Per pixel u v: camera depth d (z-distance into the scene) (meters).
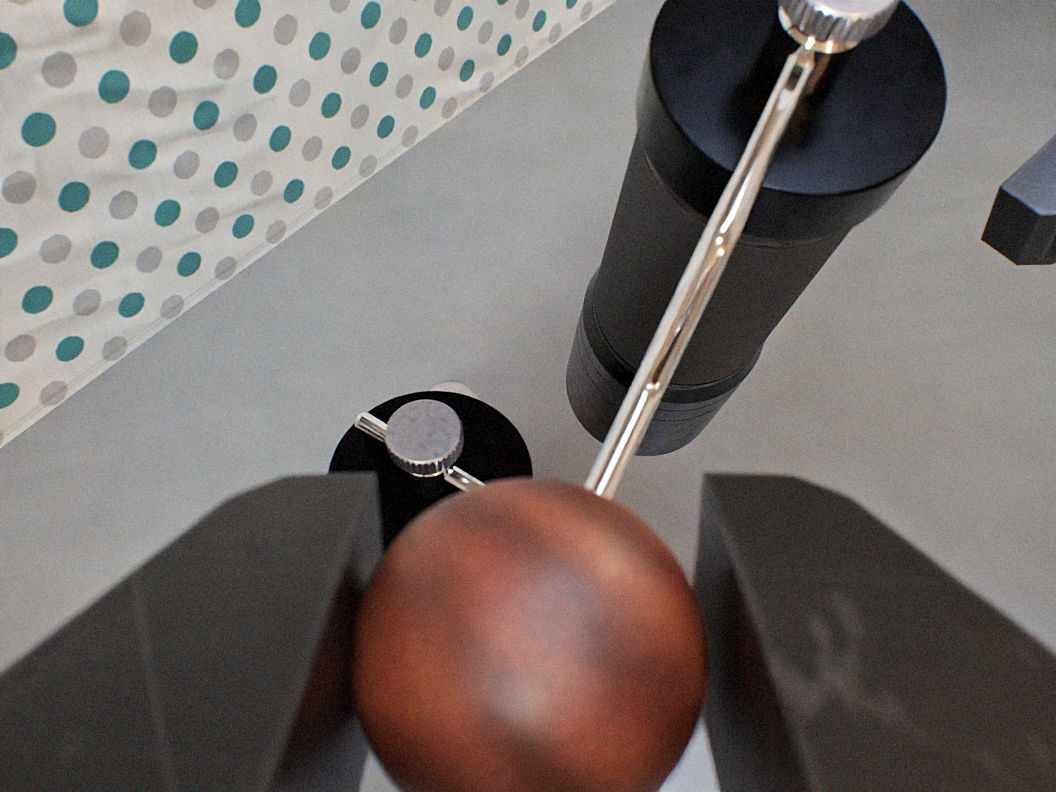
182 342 0.452
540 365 0.448
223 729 0.063
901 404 0.439
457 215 0.508
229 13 0.384
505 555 0.079
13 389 0.402
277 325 0.459
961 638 0.072
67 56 0.336
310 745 0.069
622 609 0.078
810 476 0.414
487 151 0.540
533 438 0.423
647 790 0.079
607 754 0.075
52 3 0.320
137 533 0.391
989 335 0.465
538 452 0.419
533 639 0.076
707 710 0.094
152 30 0.359
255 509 0.091
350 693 0.084
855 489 0.411
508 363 0.448
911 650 0.070
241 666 0.069
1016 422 0.434
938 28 0.627
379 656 0.080
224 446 0.417
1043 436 0.429
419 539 0.084
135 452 0.414
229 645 0.071
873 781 0.058
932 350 0.459
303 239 0.495
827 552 0.083
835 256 0.496
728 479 0.095
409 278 0.480
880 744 0.061
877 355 0.456
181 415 0.427
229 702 0.065
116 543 0.388
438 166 0.532
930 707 0.065
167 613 0.075
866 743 0.061
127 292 0.425
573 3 0.595
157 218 0.415
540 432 0.425
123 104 0.367
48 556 0.383
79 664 0.069
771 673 0.068
